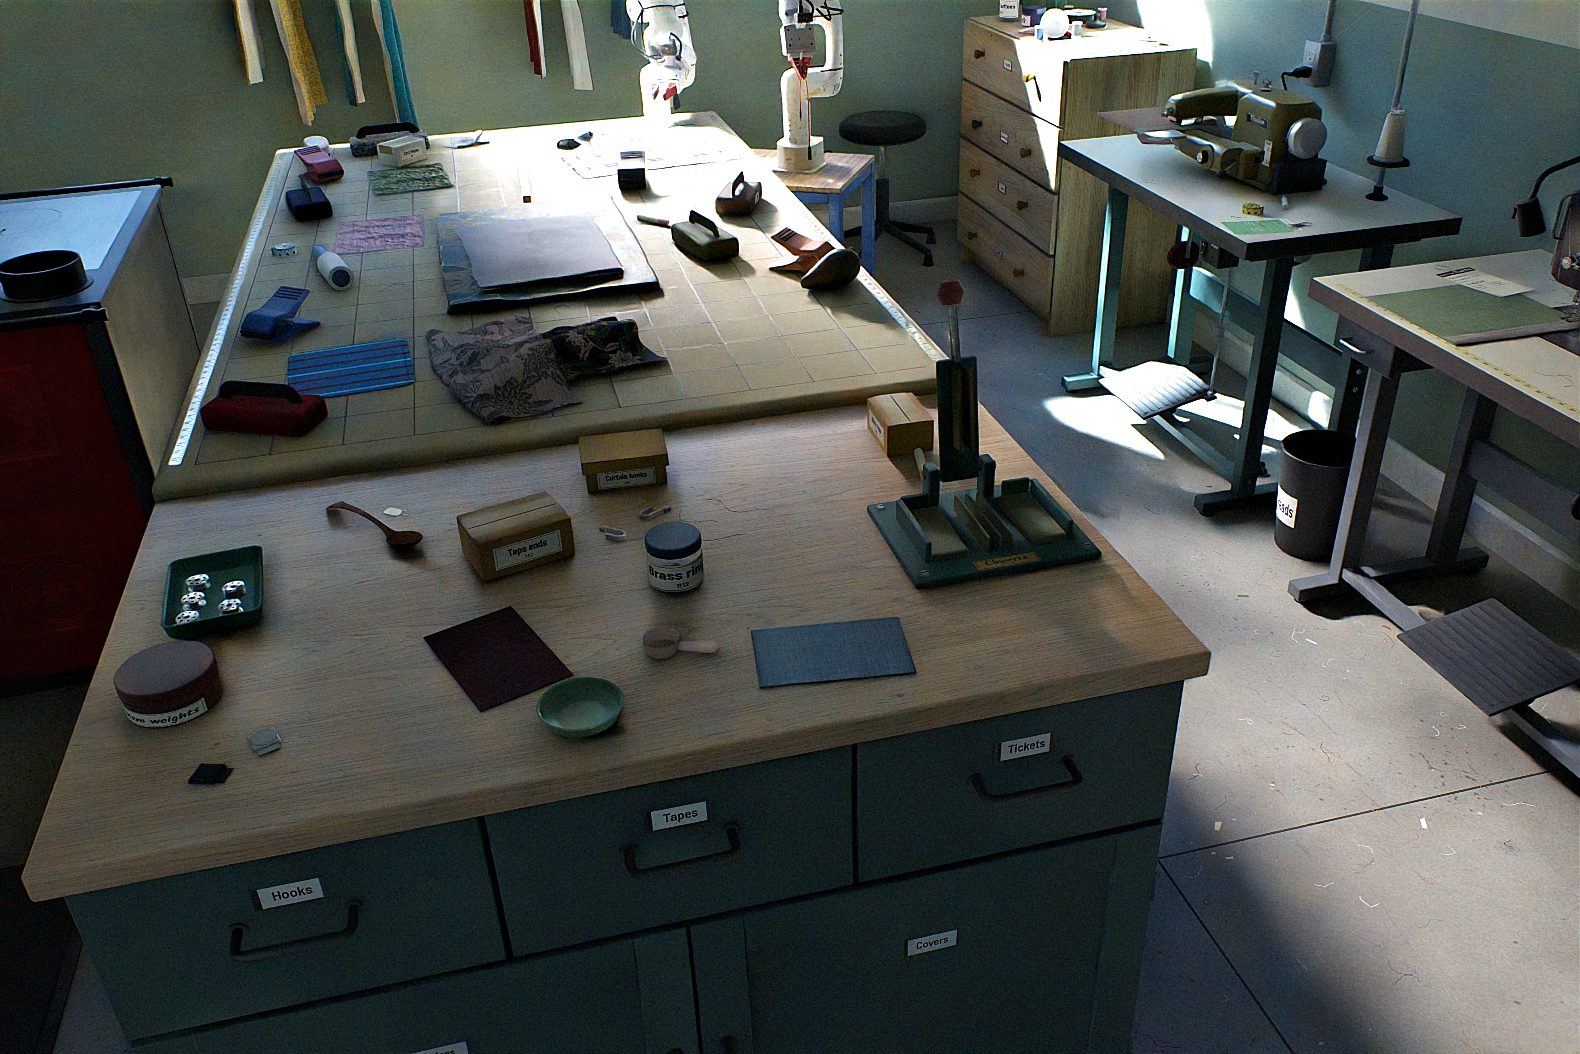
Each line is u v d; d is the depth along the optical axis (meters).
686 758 1.297
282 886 1.260
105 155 4.718
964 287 4.917
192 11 4.567
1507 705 2.476
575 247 2.551
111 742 1.334
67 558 2.752
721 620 1.492
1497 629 2.639
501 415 1.916
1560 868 2.270
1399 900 2.218
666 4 3.696
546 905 1.359
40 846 1.204
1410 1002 2.036
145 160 4.759
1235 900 2.230
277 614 1.533
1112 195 3.763
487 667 1.421
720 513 1.710
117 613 1.546
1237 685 2.748
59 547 2.736
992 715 1.374
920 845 1.456
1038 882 1.537
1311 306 3.752
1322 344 3.361
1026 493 1.681
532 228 2.668
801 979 1.525
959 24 5.269
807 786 1.370
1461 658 2.601
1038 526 1.607
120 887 1.214
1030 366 4.248
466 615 1.518
